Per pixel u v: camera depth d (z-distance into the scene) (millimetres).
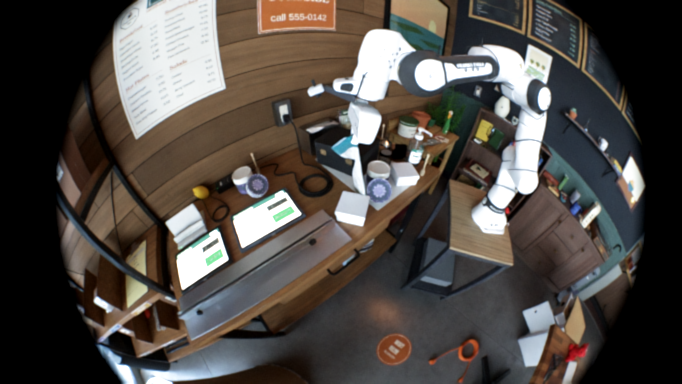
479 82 1167
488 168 1560
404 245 1464
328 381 688
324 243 490
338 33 564
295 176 683
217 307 316
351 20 538
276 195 604
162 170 400
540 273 1000
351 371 753
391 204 607
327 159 711
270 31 395
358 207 531
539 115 276
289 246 446
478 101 1297
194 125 432
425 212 1726
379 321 1022
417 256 1235
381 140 839
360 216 508
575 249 581
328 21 490
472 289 1130
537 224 984
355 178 582
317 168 725
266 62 483
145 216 386
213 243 446
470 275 1224
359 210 523
